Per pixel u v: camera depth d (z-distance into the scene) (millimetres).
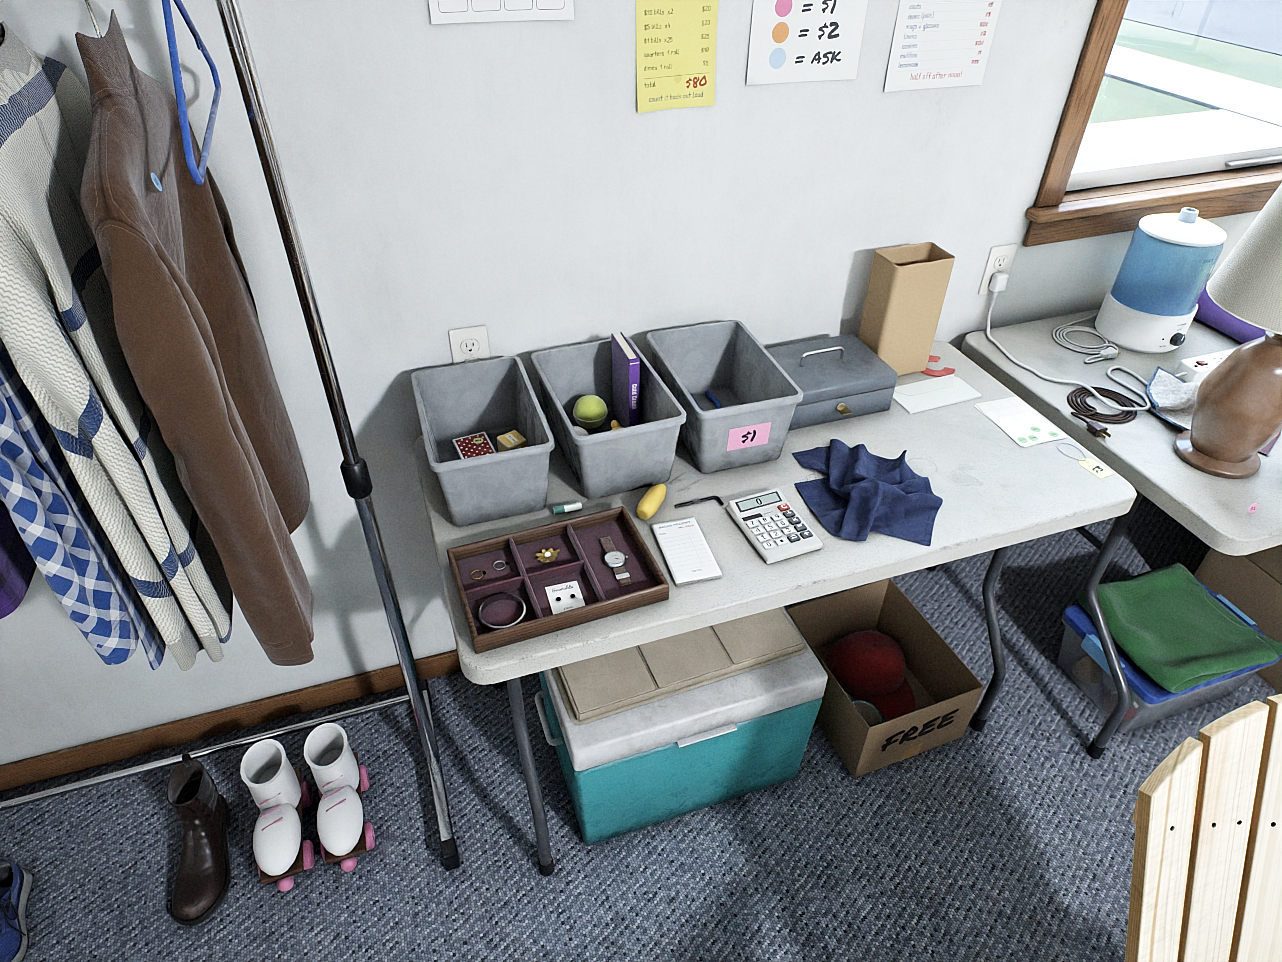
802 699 1607
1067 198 1816
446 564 1304
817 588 1289
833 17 1387
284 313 1383
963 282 1845
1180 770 903
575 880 1650
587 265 1514
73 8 1057
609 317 1596
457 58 1238
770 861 1682
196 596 1051
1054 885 1647
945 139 1606
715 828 1737
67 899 1615
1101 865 1679
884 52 1456
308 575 1731
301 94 1199
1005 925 1586
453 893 1628
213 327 1157
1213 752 913
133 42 1098
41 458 916
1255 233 1294
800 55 1408
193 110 1166
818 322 1776
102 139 789
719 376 1691
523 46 1258
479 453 1506
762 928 1580
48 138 873
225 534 997
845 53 1430
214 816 1669
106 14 1071
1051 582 2308
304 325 1406
